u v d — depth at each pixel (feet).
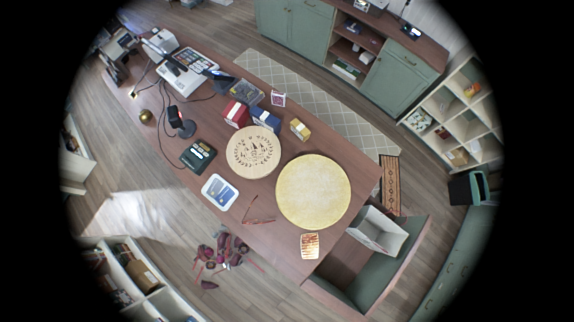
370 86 5.793
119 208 5.438
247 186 2.702
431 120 5.247
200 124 2.973
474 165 4.600
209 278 4.933
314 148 2.860
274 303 4.752
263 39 7.446
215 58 3.378
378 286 2.448
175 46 3.386
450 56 3.842
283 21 5.862
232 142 2.717
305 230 2.536
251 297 4.798
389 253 2.522
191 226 5.363
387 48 4.225
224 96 3.117
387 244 2.880
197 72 3.059
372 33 4.991
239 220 2.570
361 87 6.100
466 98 3.631
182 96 3.135
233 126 2.933
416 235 2.539
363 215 2.759
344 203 2.428
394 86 5.073
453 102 4.621
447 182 5.723
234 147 2.696
